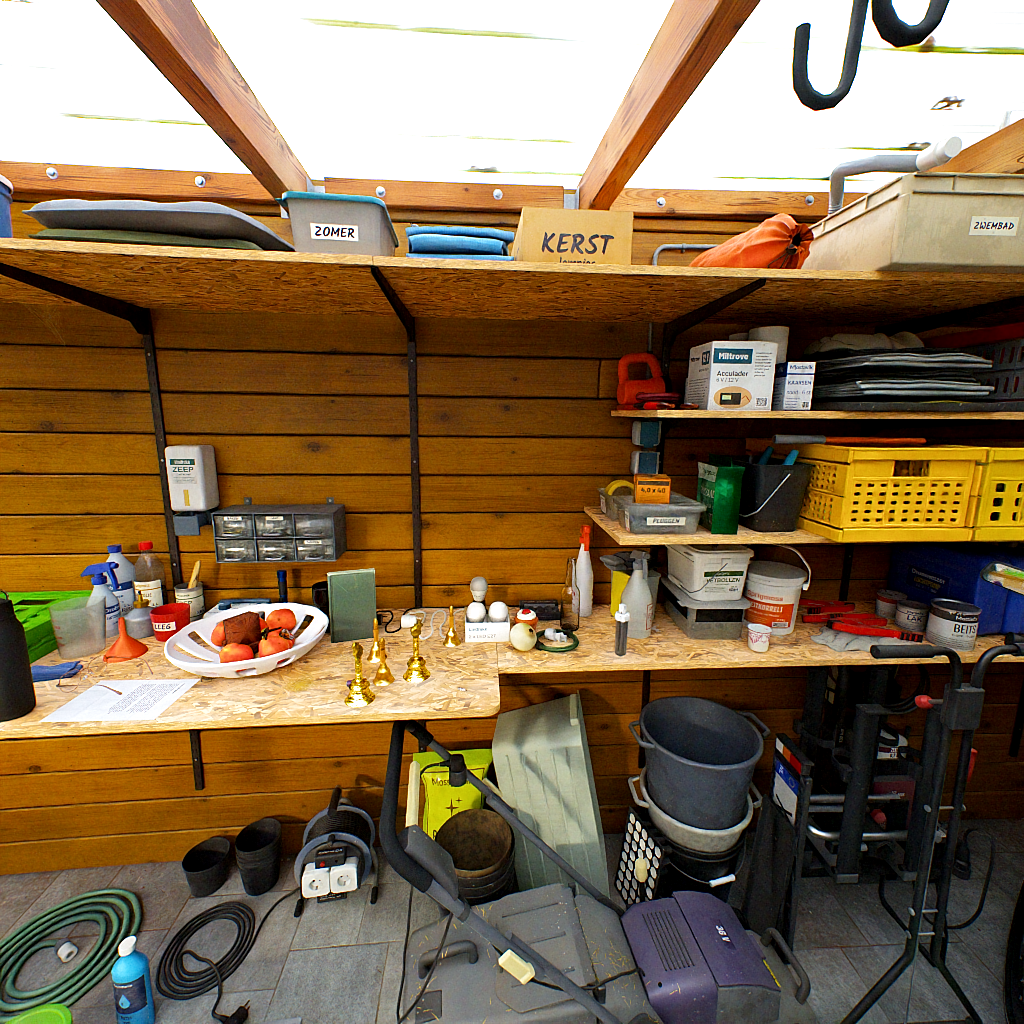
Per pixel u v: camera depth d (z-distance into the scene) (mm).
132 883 1791
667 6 909
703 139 1305
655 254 1593
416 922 1653
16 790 1768
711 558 1465
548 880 1701
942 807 1111
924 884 1136
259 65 1042
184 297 1357
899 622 1633
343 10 893
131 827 1825
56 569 1644
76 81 1146
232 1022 1363
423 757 1750
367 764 1853
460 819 1619
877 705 1369
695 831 1580
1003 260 1072
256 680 1272
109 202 1033
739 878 1823
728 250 1283
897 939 1632
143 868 1847
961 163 1366
